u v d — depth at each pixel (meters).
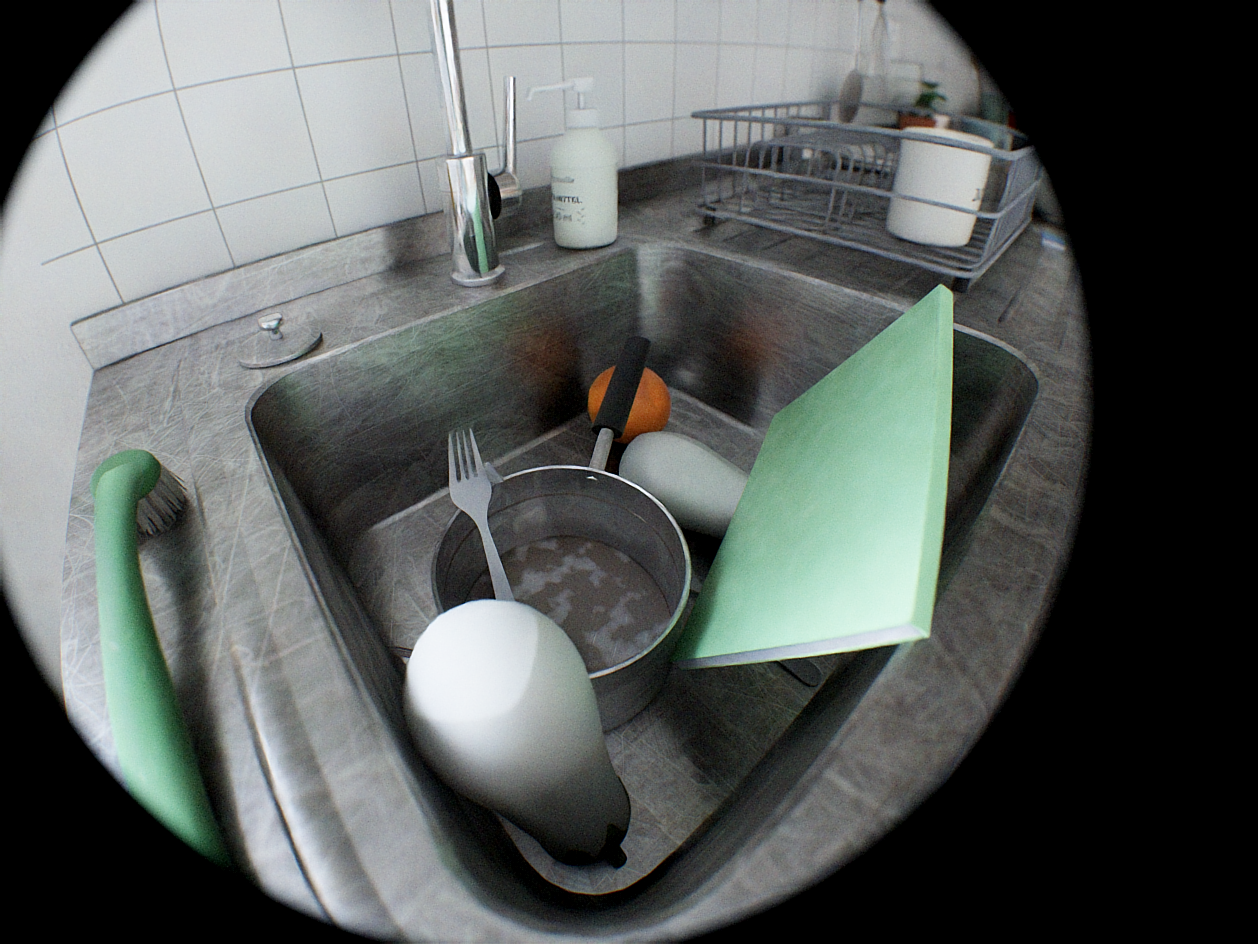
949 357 0.230
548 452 0.509
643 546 0.365
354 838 0.119
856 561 0.191
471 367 0.442
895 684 0.139
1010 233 0.424
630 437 0.470
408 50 0.436
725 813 0.238
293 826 0.120
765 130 0.804
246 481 0.248
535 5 0.485
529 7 0.483
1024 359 0.283
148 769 0.117
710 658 0.250
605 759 0.203
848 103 0.644
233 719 0.150
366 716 0.148
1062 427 0.223
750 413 0.504
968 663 0.138
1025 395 0.277
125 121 0.331
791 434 0.348
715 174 0.761
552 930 0.099
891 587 0.163
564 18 0.511
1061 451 0.208
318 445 0.379
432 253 0.535
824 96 0.870
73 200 0.331
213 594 0.193
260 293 0.447
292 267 0.455
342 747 0.140
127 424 0.309
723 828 0.191
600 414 0.396
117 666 0.138
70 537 0.223
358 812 0.125
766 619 0.223
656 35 0.590
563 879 0.223
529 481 0.370
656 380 0.467
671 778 0.261
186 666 0.166
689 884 0.127
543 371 0.496
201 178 0.384
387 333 0.385
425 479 0.458
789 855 0.106
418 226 0.513
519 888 0.172
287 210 0.438
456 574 0.346
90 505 0.243
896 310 0.356
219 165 0.388
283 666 0.163
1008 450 0.241
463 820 0.176
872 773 0.119
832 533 0.221
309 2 0.370
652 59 0.604
